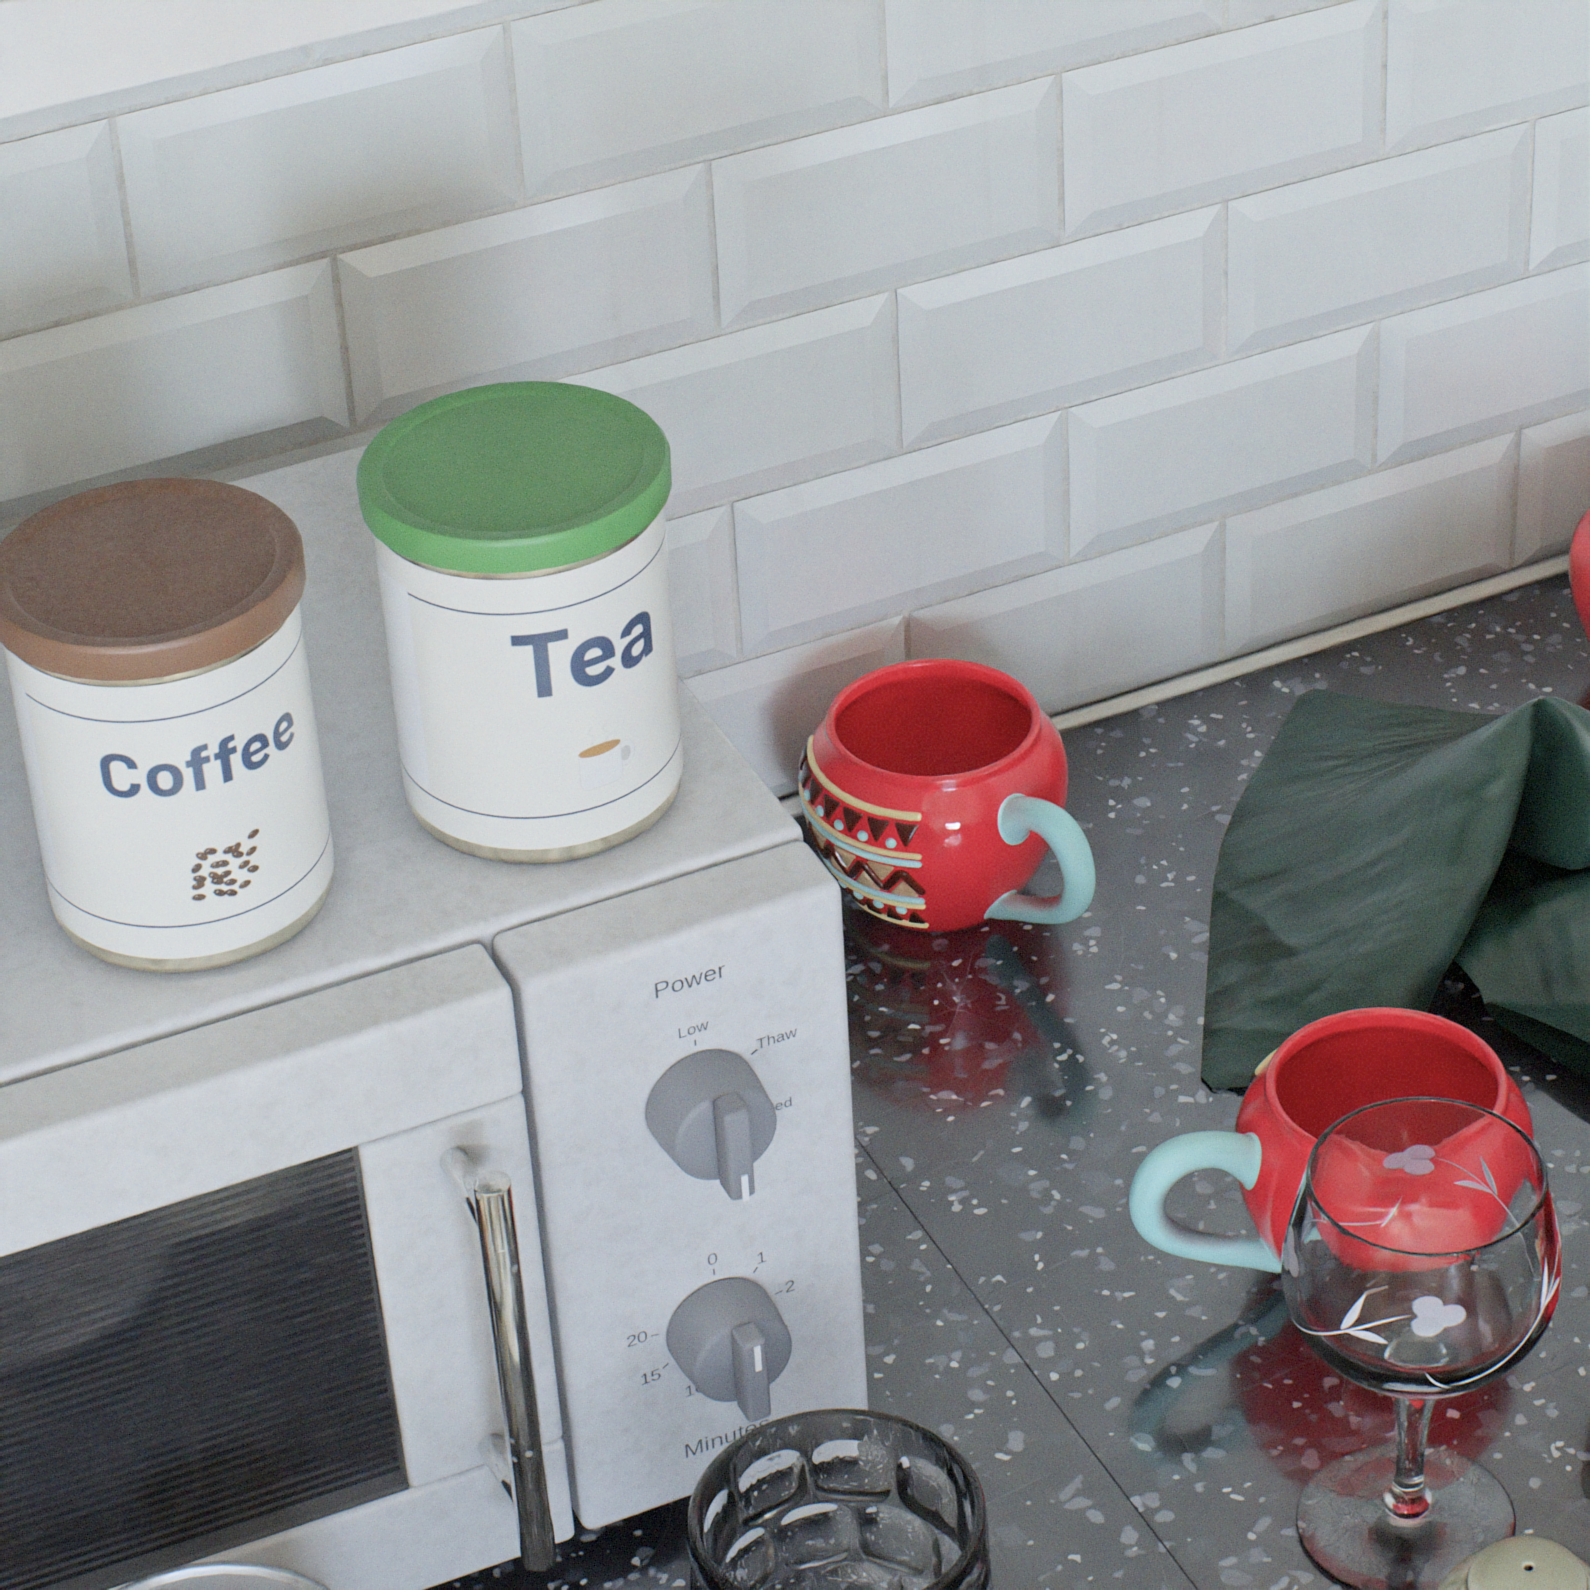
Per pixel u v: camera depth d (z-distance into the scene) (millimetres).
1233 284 1732
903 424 1691
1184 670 1820
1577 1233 1500
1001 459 1717
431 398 1585
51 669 1199
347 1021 1237
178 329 1521
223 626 1197
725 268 1617
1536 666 1819
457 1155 1263
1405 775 1652
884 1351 1465
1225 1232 1511
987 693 1703
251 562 1228
